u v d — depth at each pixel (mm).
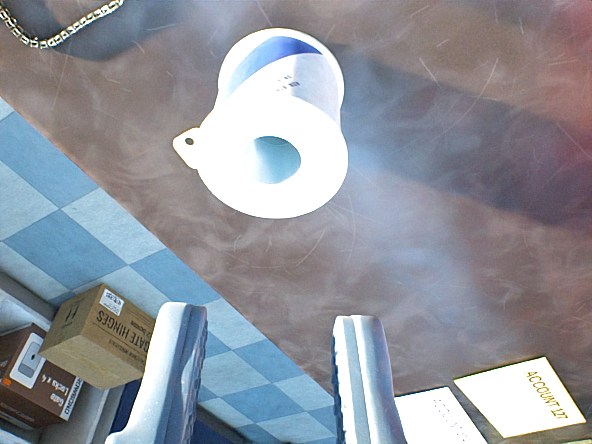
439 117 251
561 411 444
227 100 196
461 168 272
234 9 221
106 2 222
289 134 191
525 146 259
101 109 261
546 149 260
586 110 243
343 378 113
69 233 1594
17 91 257
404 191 285
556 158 263
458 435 490
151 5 222
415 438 500
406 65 233
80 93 255
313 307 366
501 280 332
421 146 264
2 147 1372
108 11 221
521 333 372
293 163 215
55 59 243
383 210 296
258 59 209
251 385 2198
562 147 258
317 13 219
